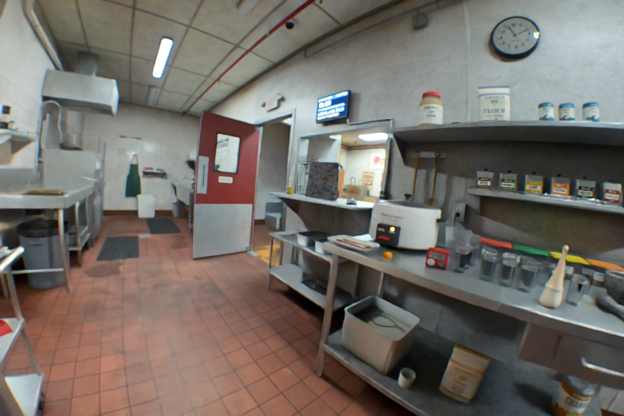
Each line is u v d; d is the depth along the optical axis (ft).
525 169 3.242
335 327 5.670
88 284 5.531
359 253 3.200
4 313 2.979
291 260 8.075
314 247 6.167
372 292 5.684
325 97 6.786
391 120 5.247
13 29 2.870
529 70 3.011
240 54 8.496
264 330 5.245
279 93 9.143
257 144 10.751
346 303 5.620
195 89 12.451
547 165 2.955
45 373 2.295
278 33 6.993
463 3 3.712
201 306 5.867
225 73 9.557
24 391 1.470
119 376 2.956
